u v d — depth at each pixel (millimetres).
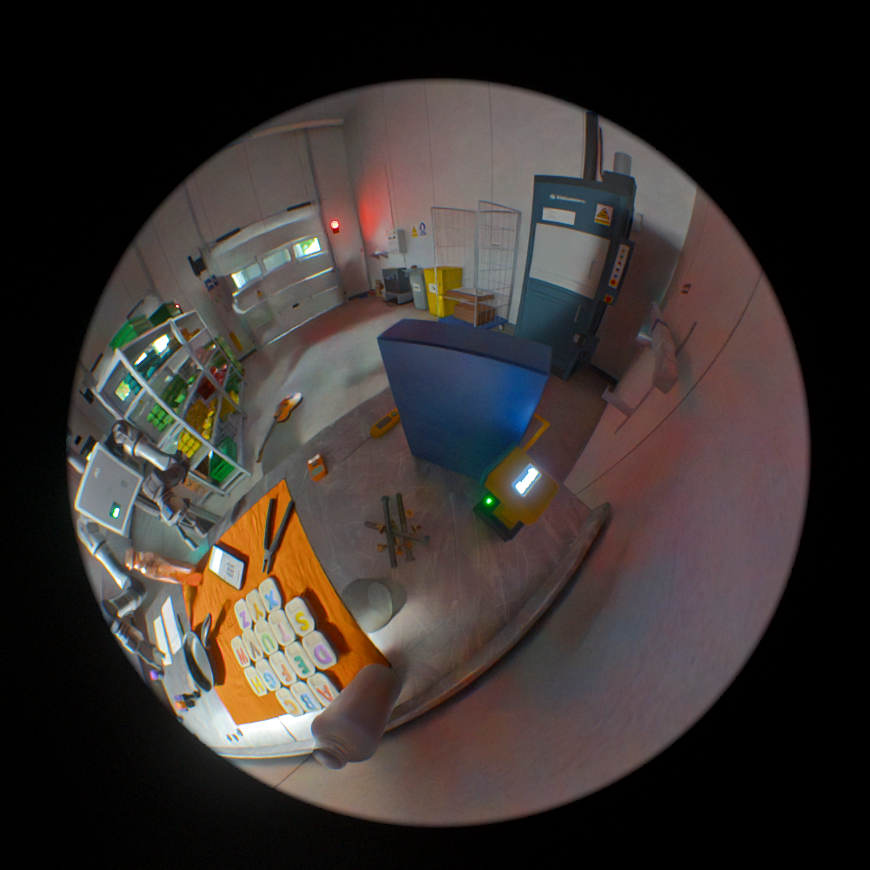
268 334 3420
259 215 1286
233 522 392
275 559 347
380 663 242
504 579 324
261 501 428
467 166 940
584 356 1555
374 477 456
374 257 3367
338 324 3329
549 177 502
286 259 5131
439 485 438
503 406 235
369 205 2252
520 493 235
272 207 1326
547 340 1805
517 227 1361
